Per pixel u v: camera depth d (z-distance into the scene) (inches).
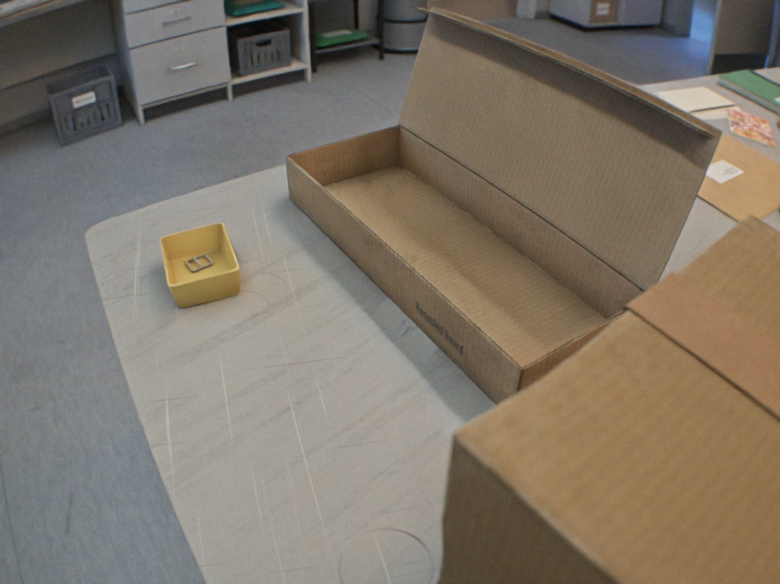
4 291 78.83
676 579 7.61
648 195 23.55
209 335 26.80
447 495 11.21
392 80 134.44
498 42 29.25
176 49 113.90
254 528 19.56
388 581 18.06
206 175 101.73
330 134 112.45
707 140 20.97
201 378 24.84
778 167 39.86
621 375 10.89
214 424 23.01
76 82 118.33
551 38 166.04
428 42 33.46
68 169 107.00
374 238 27.63
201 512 19.97
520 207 29.59
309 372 25.10
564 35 169.72
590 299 27.42
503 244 31.43
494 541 10.38
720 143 42.46
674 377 10.76
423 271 29.78
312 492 20.72
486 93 30.45
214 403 23.82
